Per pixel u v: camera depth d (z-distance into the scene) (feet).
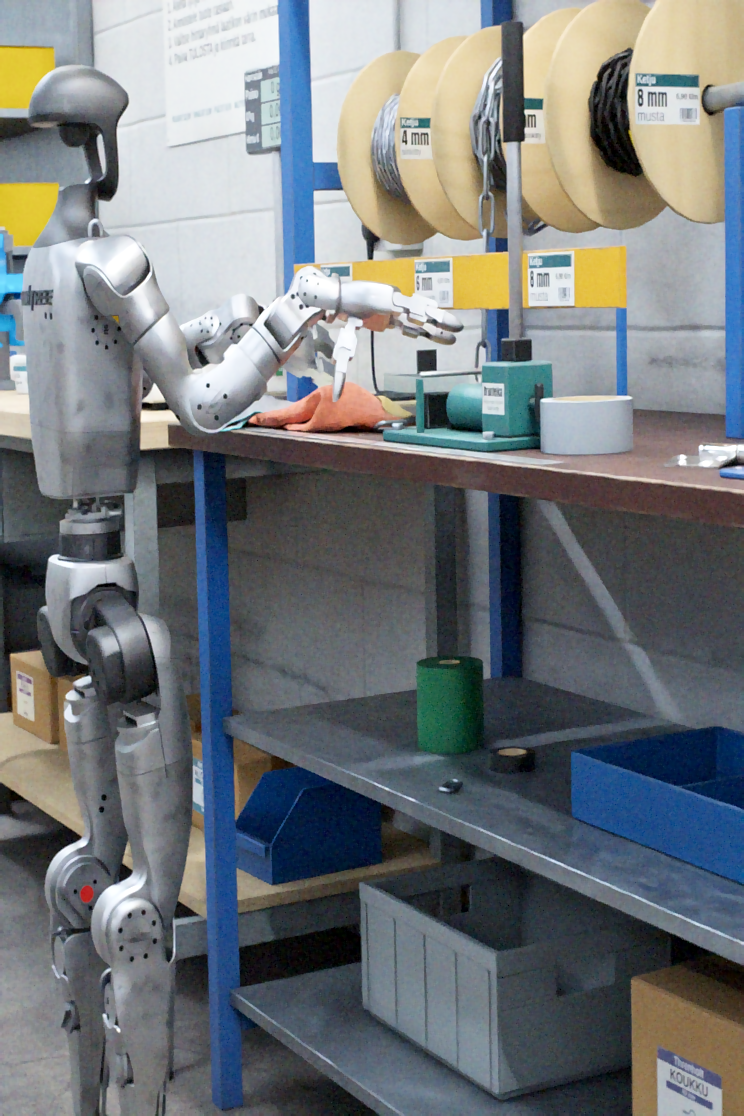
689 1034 7.913
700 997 7.958
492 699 10.638
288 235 10.496
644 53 8.050
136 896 9.100
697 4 8.157
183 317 15.407
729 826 7.299
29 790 13.822
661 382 9.991
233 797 10.501
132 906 9.027
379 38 12.368
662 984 8.119
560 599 10.928
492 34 9.575
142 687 8.964
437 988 9.407
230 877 10.524
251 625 14.615
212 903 10.533
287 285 10.543
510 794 8.661
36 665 15.405
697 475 6.699
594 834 7.994
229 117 14.391
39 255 9.121
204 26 14.688
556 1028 9.095
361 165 10.393
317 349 10.232
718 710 9.738
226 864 10.508
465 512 11.780
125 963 9.030
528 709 10.360
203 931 11.107
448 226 9.940
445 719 9.439
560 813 8.325
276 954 13.055
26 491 12.987
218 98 14.542
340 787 11.610
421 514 12.253
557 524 10.910
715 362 9.598
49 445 9.156
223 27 14.390
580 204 8.705
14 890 14.661
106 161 9.114
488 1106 8.955
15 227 16.793
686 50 8.147
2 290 14.341
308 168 10.460
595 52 8.689
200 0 14.725
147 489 10.744
